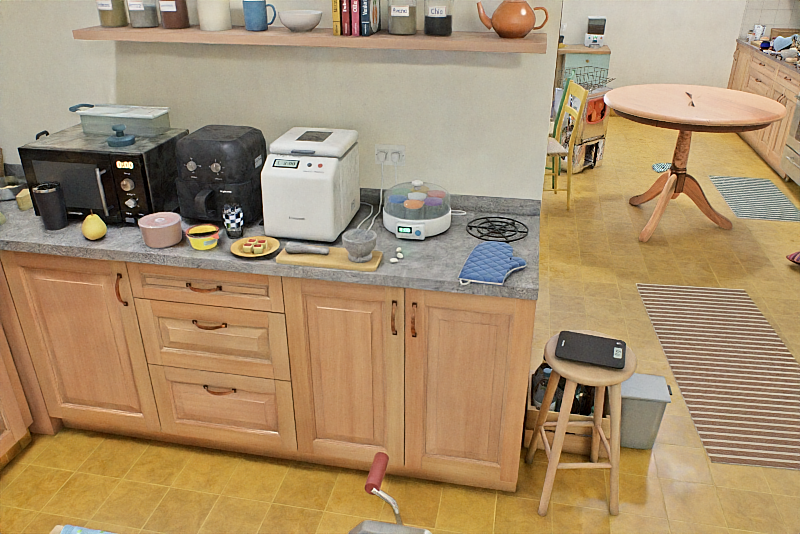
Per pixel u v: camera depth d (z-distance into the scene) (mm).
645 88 4623
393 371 2180
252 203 2322
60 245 2191
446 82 2293
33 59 2563
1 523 2258
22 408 2519
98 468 2495
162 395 2439
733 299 3678
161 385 2417
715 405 2832
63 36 2495
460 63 2255
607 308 3595
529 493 2385
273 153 2202
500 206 2442
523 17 1984
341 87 2374
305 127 2380
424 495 2375
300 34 2117
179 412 2475
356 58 2316
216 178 2239
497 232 2255
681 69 7241
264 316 2183
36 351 2464
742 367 3087
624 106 4114
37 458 2543
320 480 2441
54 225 2254
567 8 7189
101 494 2377
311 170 2123
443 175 2448
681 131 4364
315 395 2306
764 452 2571
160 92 2521
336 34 2091
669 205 5012
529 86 2244
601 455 2540
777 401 2858
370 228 2316
